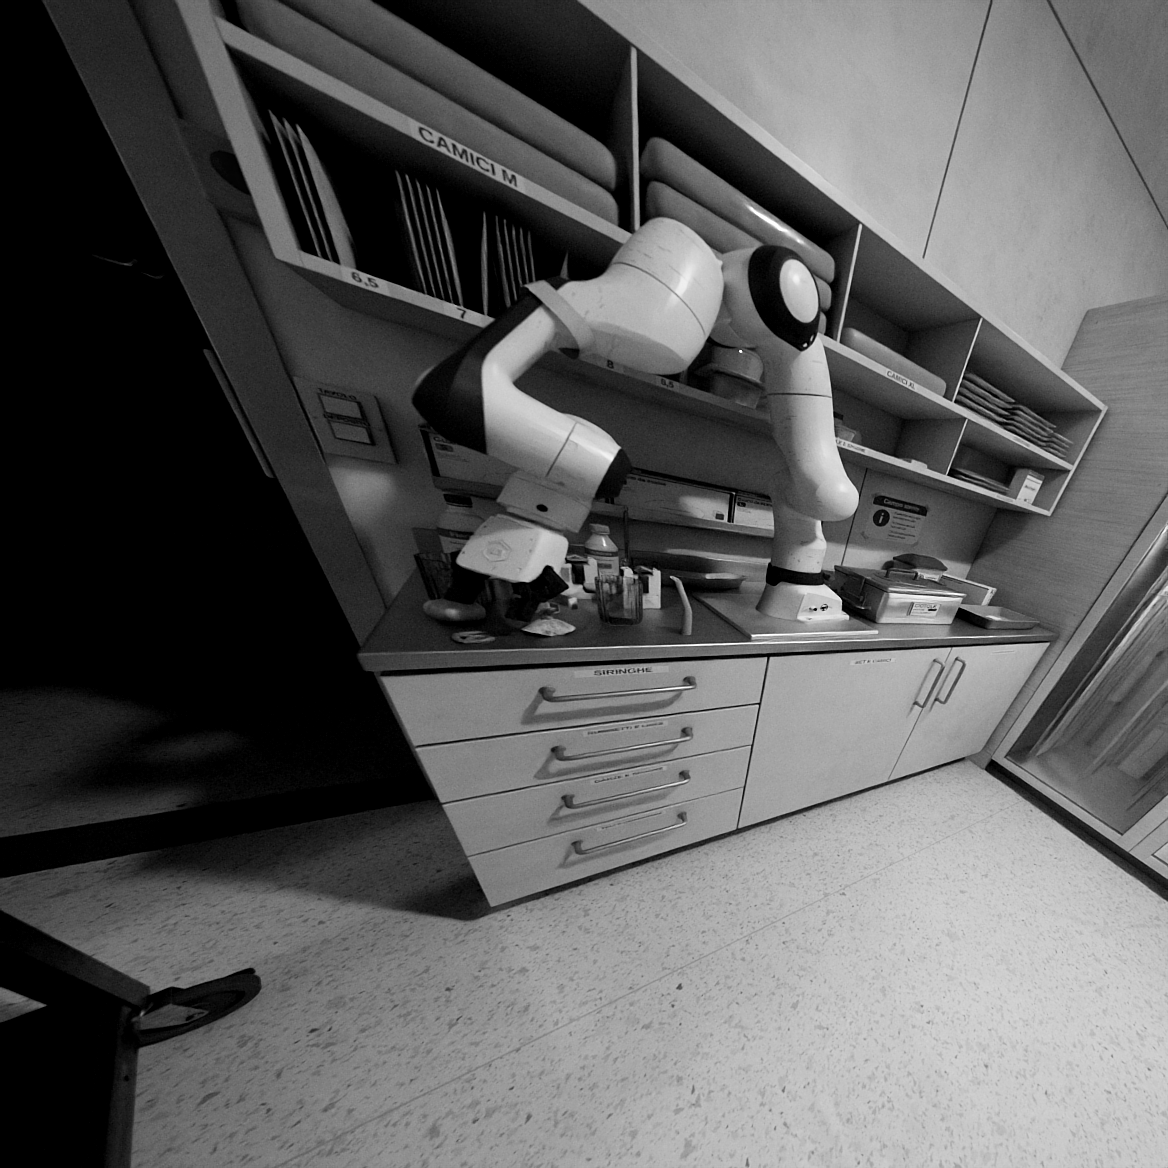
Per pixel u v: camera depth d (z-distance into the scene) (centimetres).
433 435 68.1
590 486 49.3
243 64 38.2
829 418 70.3
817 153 76.4
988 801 166.3
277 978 72.9
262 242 54.2
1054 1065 85.6
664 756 82.6
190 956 73.2
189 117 47.5
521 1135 62.4
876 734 123.6
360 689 149.1
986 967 102.0
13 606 146.5
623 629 68.8
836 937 101.1
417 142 43.8
